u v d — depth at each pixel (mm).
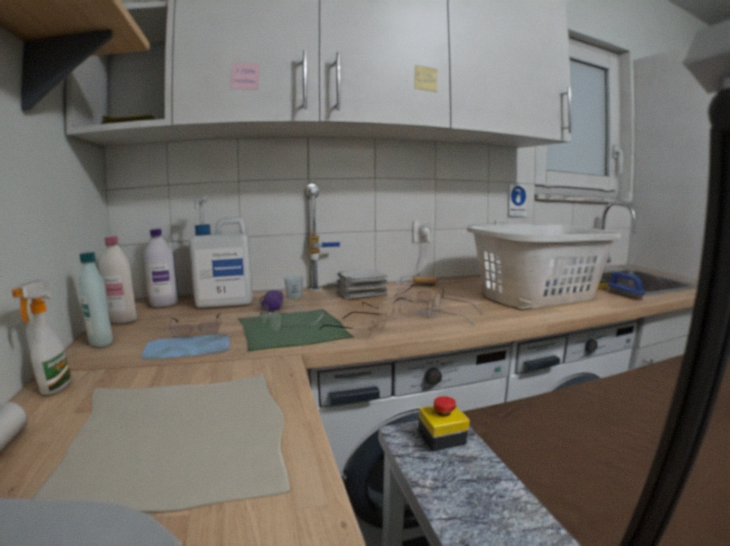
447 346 982
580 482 527
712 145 152
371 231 1515
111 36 684
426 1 1053
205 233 1209
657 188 1687
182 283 1365
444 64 1113
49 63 652
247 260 1226
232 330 1029
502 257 1186
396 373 1034
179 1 879
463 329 1025
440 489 548
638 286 1241
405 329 1035
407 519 1125
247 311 1199
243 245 1209
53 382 631
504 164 1603
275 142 1348
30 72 643
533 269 1133
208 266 1192
